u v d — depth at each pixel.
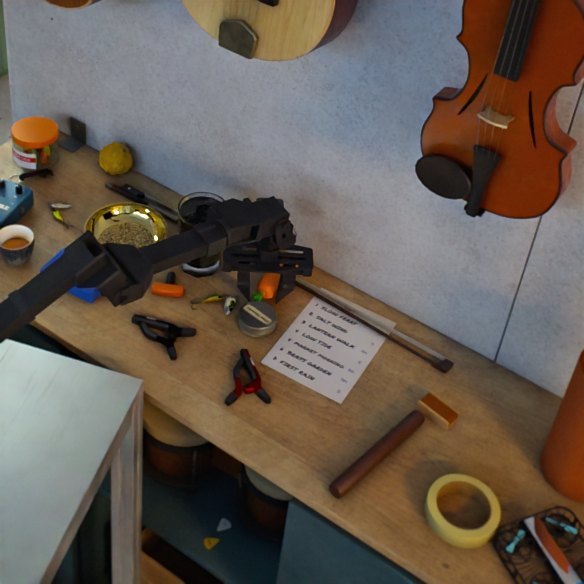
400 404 1.592
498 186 1.367
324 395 1.592
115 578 1.814
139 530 1.759
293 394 1.590
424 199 1.612
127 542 1.735
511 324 1.626
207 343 1.659
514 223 1.530
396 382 1.627
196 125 1.845
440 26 1.447
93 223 1.845
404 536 1.406
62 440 1.439
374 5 1.496
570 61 1.222
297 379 1.614
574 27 1.199
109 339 1.648
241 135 1.788
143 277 1.419
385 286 1.752
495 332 1.654
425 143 1.407
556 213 1.478
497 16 1.253
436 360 1.673
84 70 1.960
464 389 1.628
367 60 1.551
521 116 1.297
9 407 1.477
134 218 1.882
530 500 1.471
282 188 1.790
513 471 1.509
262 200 1.590
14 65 2.085
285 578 1.565
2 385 1.508
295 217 1.804
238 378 1.593
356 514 1.427
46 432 1.447
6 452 1.415
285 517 1.789
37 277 1.372
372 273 1.756
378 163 1.633
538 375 1.642
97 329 1.663
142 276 1.420
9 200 1.838
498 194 1.372
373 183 1.659
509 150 1.330
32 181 1.952
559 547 1.413
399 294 1.742
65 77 2.004
